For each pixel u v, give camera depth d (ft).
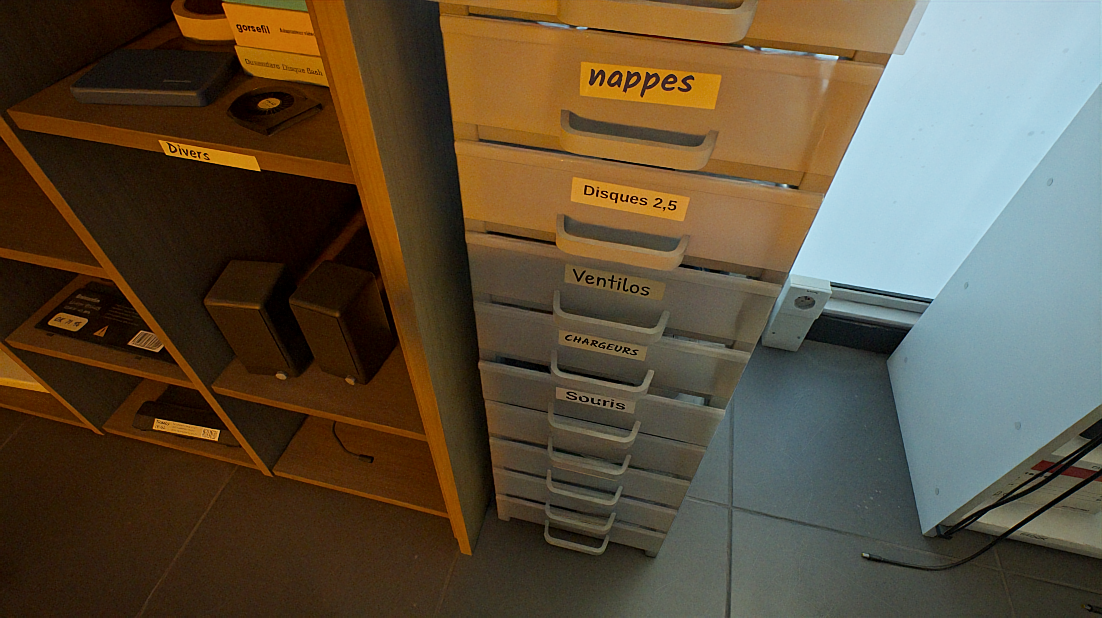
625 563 3.120
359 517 3.260
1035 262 2.751
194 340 2.390
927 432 3.402
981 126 3.008
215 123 1.525
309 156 1.429
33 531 3.169
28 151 1.626
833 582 3.076
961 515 3.020
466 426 2.461
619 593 3.016
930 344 3.553
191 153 1.483
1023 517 3.073
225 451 3.201
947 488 3.106
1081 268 2.459
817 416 3.780
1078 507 3.069
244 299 2.221
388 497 3.041
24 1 1.547
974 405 3.009
